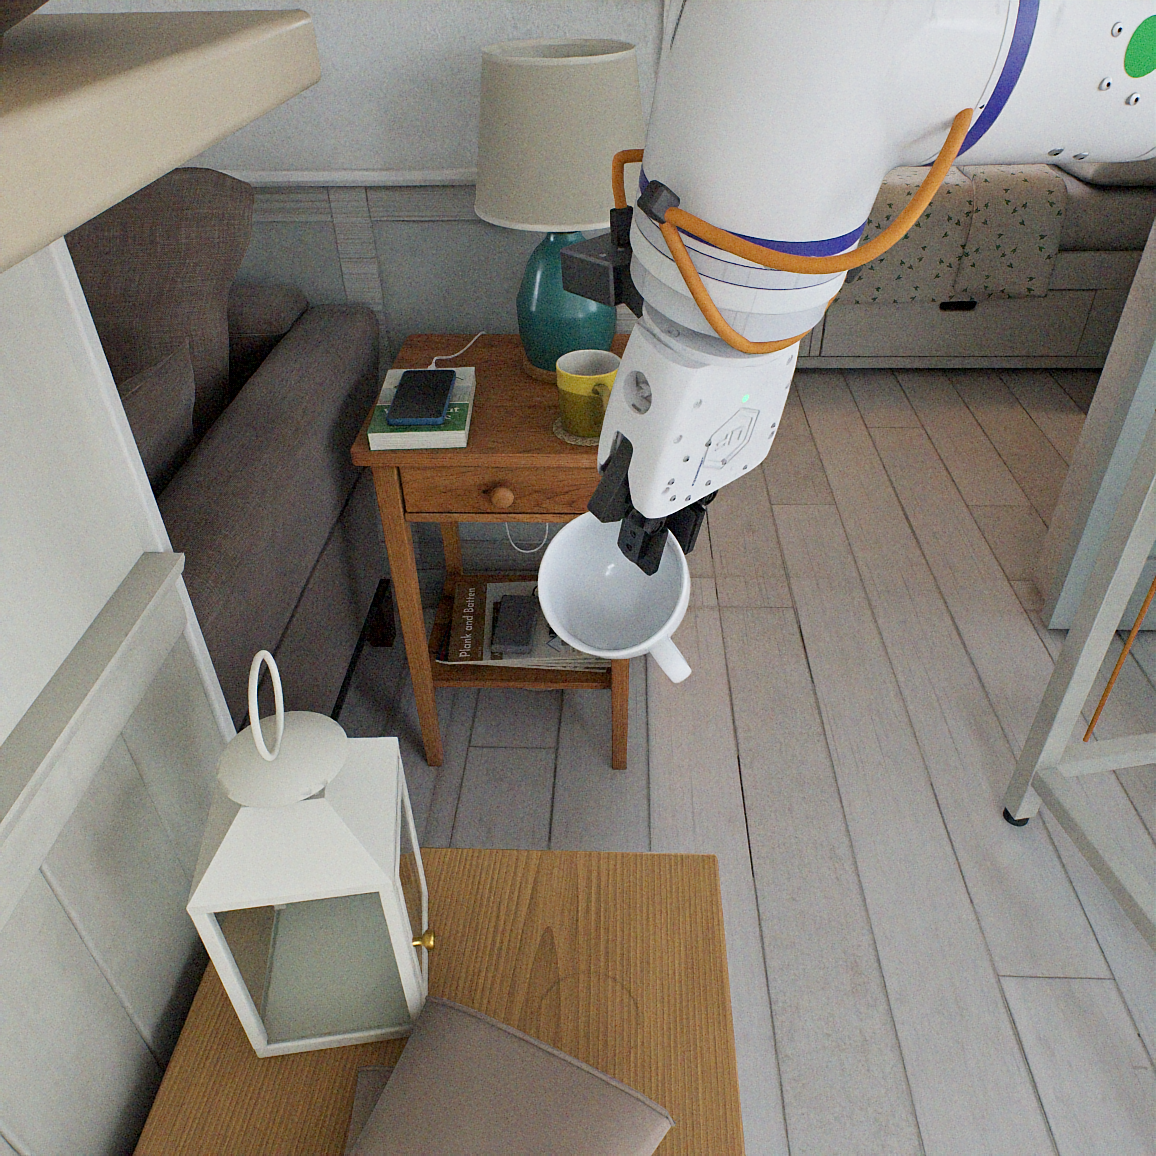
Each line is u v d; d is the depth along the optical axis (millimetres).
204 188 1195
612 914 638
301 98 1355
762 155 336
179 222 1176
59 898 490
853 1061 1157
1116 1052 1160
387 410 1216
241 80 270
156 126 221
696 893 650
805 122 326
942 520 2144
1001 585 1940
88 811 511
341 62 1325
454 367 1387
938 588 1938
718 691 1698
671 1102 538
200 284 1209
